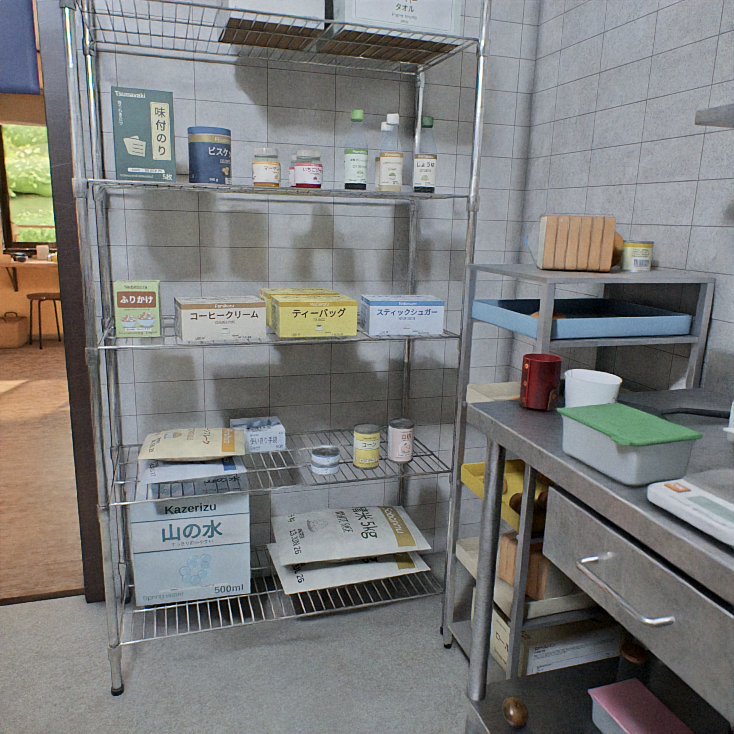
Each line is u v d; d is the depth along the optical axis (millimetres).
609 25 1685
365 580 1827
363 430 1735
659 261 1551
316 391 2058
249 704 1591
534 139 2044
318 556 1786
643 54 1572
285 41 1588
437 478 2272
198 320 1491
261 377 1992
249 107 1801
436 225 2050
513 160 2078
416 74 1881
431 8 1531
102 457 1463
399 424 1794
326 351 2037
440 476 2274
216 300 1544
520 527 1391
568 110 1868
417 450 2221
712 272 1402
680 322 1404
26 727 1500
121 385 1871
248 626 1892
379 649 1808
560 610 1494
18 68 1667
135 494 1556
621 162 1663
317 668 1725
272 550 1966
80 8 1354
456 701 1621
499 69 1994
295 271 1948
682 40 1454
